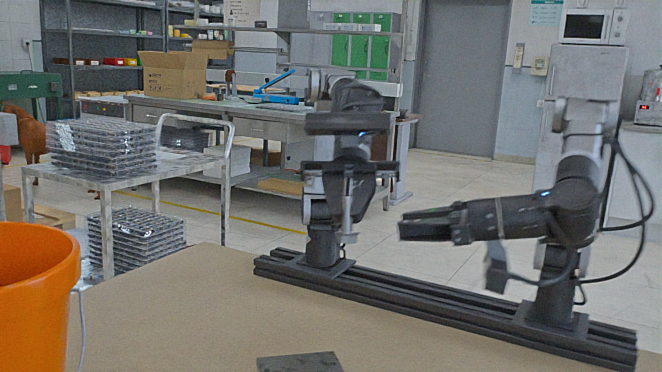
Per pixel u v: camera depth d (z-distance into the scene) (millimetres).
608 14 4059
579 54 4135
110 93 6939
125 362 931
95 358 938
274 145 7584
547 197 706
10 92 5762
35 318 593
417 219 740
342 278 1226
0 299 544
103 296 1169
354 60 7520
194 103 4310
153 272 1306
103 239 2169
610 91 4083
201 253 1442
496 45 7246
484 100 7443
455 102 7631
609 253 3883
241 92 5249
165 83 4598
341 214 788
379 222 4322
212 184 5239
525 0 6804
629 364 978
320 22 7656
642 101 4214
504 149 7241
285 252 1365
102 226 2158
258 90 4666
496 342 1064
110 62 6996
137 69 7854
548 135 4338
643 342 2637
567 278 1021
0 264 747
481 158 7433
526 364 992
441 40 7569
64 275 614
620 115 4598
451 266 3480
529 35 6854
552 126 895
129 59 7140
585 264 1000
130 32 7071
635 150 4097
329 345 1021
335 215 791
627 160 799
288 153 5216
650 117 4207
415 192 5351
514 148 7180
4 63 6204
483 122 7502
